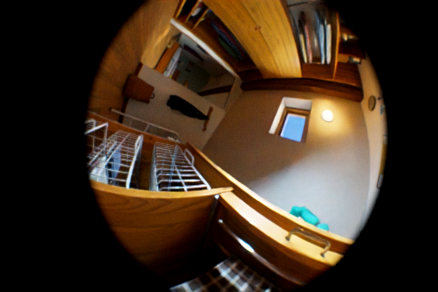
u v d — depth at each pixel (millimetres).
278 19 638
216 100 2963
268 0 459
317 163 821
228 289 75
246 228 256
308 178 804
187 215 196
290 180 901
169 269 141
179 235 180
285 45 946
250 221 175
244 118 1815
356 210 313
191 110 1482
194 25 1069
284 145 1154
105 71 198
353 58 493
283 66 1336
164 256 136
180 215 180
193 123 1689
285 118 1691
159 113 1201
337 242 78
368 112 485
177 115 1434
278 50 1083
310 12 529
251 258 203
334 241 86
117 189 77
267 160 1168
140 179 414
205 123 1859
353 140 632
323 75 1072
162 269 118
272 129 1464
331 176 662
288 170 970
